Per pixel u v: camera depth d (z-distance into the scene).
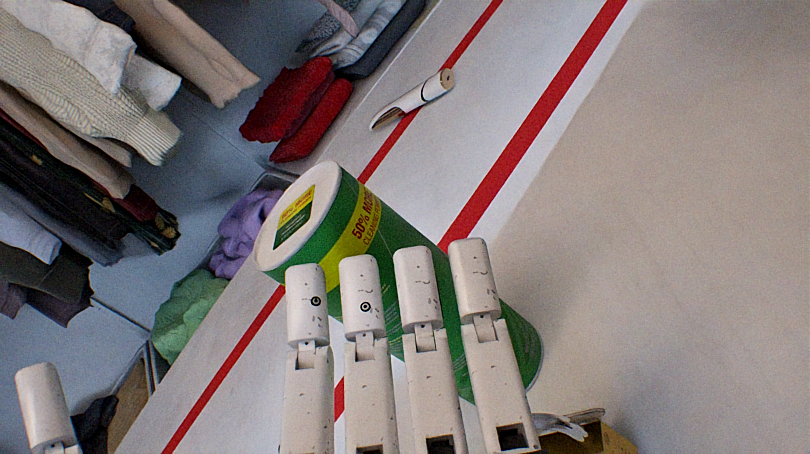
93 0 0.808
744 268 0.262
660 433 0.246
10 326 1.295
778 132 0.290
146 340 1.467
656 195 0.336
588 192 0.384
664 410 0.252
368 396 0.158
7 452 1.326
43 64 0.791
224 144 1.508
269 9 1.494
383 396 0.158
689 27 0.403
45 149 0.919
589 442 0.224
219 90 1.032
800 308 0.228
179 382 0.748
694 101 0.356
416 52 0.837
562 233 0.380
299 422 0.154
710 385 0.241
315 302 0.182
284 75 1.470
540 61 0.544
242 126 1.422
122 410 1.310
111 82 0.823
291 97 1.247
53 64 0.792
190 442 0.610
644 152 0.365
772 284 0.245
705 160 0.321
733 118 0.322
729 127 0.320
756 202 0.278
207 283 1.298
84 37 0.774
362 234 0.249
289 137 1.324
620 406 0.271
